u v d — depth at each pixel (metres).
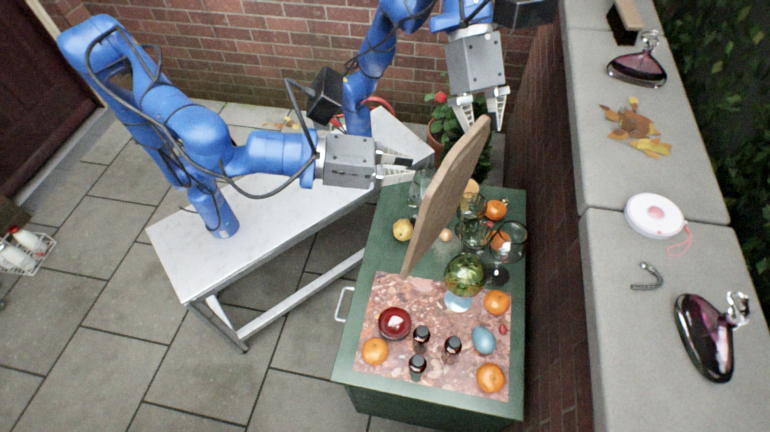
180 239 1.302
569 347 0.808
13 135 2.113
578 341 0.766
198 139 0.571
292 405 1.511
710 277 0.671
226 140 0.598
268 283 1.812
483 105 1.424
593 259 0.702
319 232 1.963
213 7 2.034
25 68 2.123
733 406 0.556
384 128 1.575
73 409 1.526
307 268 1.850
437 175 0.592
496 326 1.066
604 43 1.075
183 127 0.574
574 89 0.975
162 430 1.475
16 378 1.600
